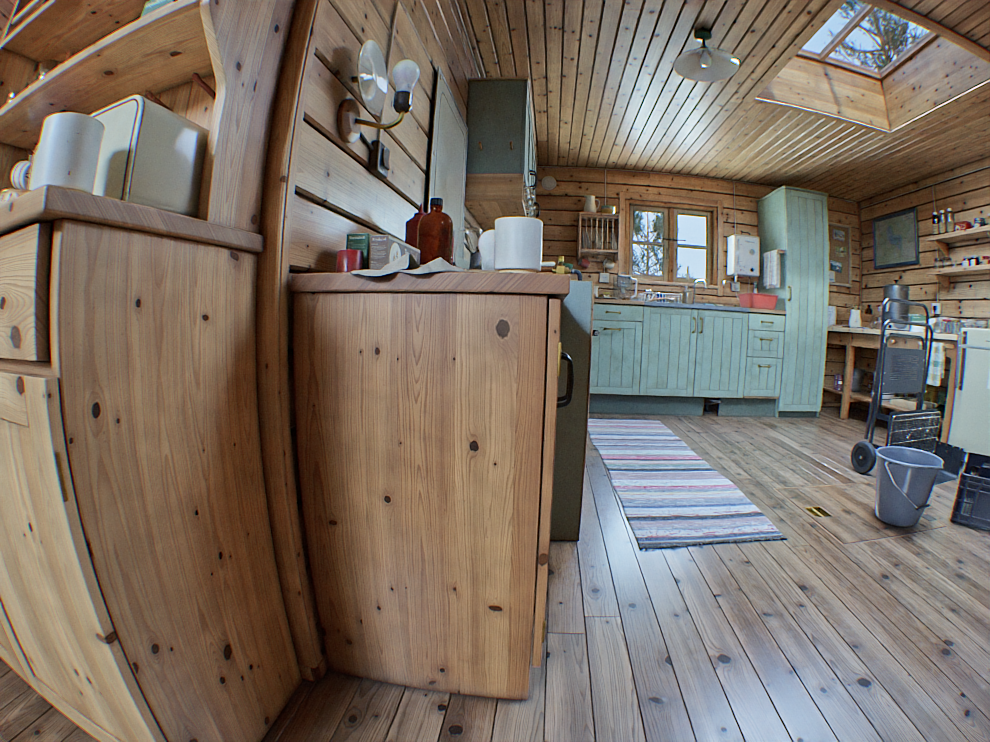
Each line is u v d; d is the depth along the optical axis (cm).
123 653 32.3
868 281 365.1
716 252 389.0
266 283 64.8
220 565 53.8
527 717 69.4
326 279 67.6
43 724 34.2
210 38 43.5
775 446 258.3
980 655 56.3
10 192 28.0
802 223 325.3
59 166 28.3
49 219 27.4
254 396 65.3
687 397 352.3
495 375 68.3
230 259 57.1
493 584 71.8
